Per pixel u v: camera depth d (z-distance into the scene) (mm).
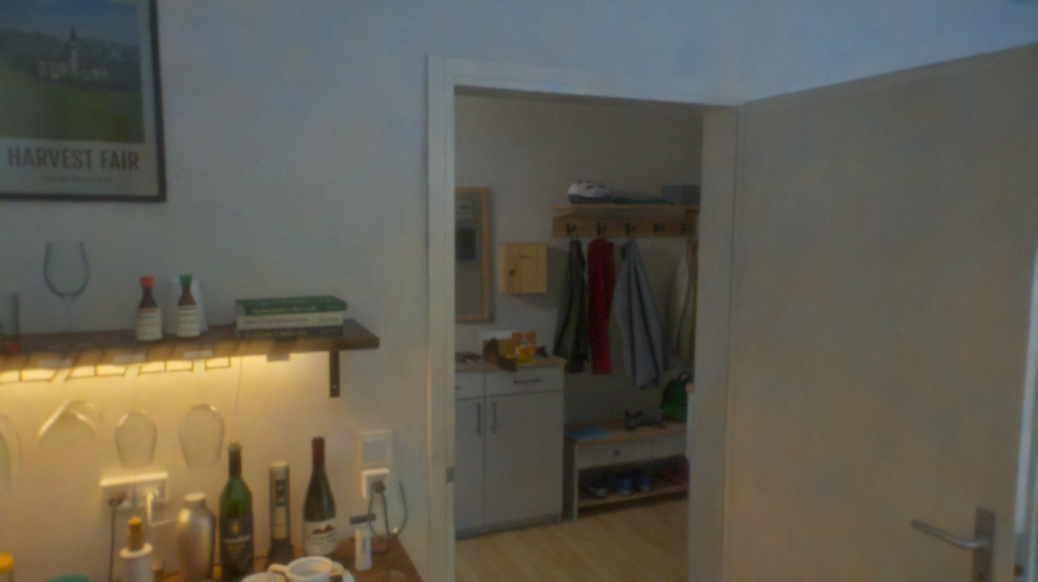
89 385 1682
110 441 1710
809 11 2362
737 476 2302
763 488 2196
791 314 2065
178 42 1681
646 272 4619
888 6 2486
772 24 2312
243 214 1770
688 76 2213
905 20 2522
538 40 2016
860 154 1833
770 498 2170
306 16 1780
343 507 1937
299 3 1771
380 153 1881
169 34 1672
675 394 4527
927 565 1706
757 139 2167
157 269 1711
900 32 2519
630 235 4524
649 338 4378
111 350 1442
